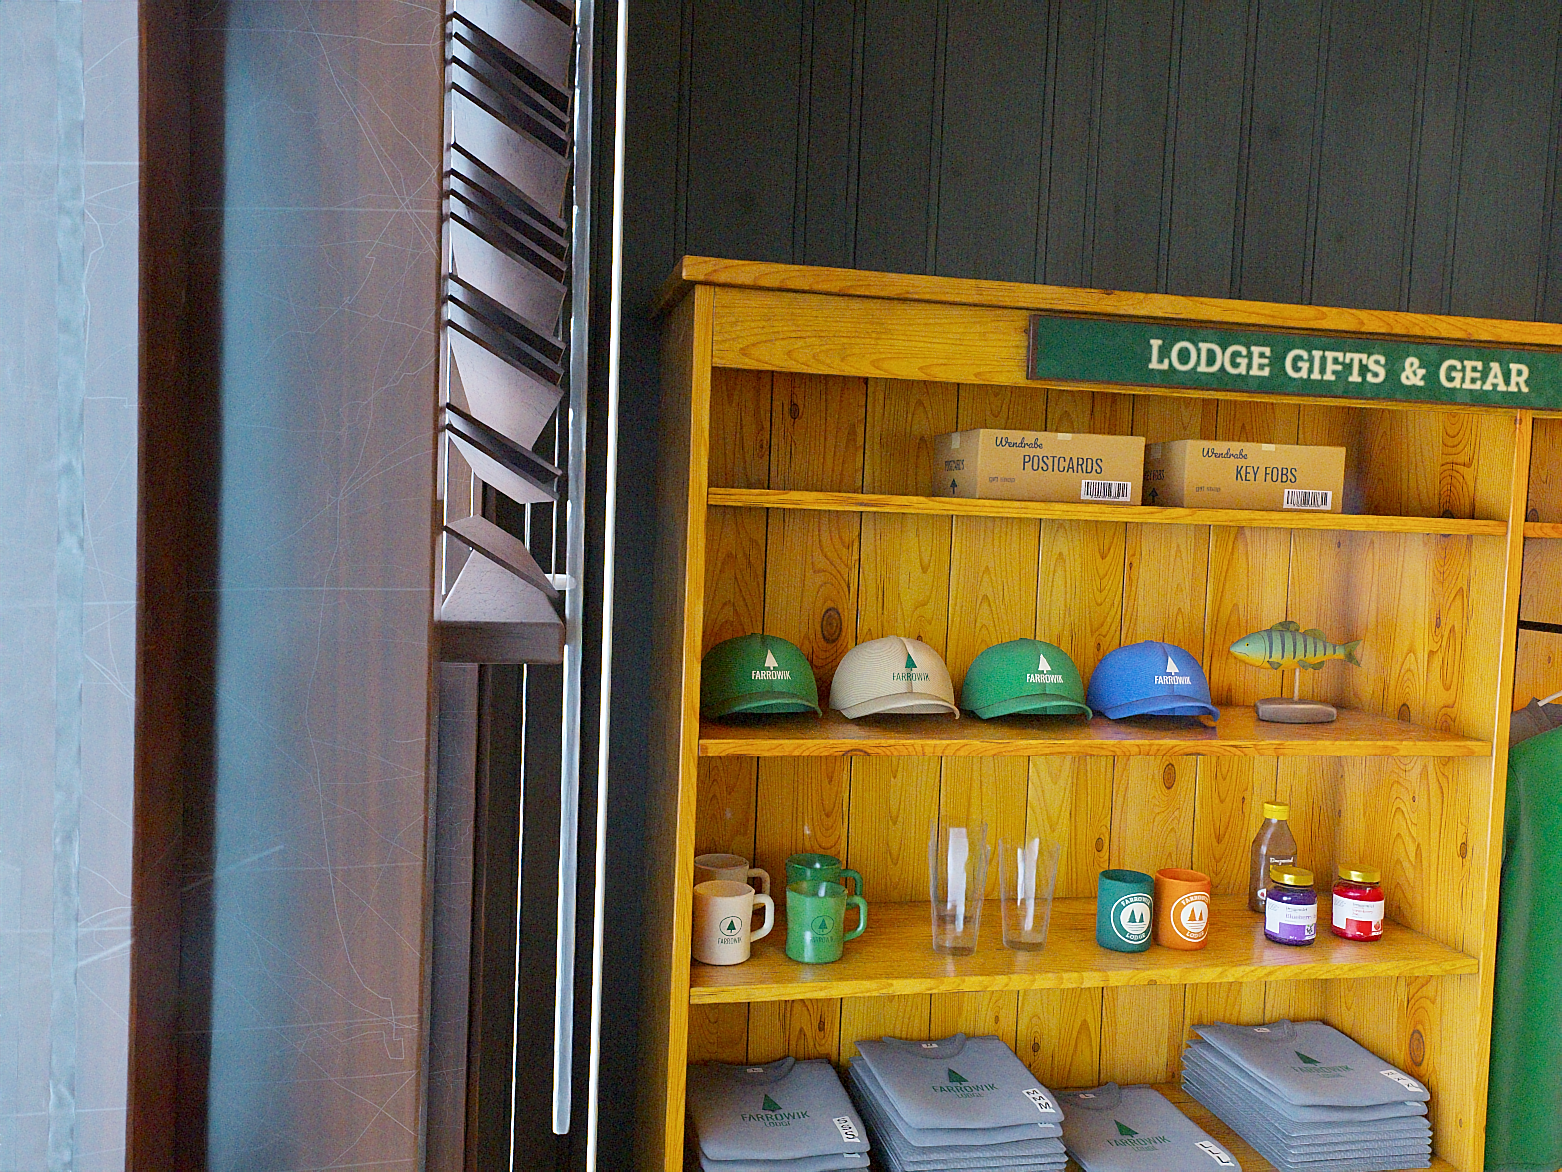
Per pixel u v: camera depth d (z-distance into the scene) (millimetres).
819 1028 2083
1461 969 1930
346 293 395
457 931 1331
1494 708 1916
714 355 1633
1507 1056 2030
